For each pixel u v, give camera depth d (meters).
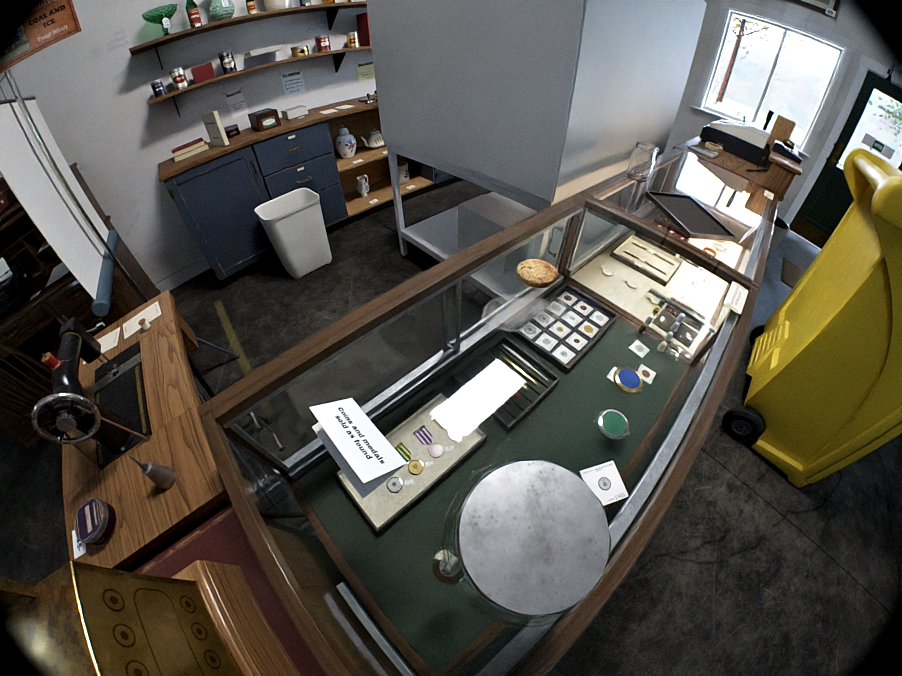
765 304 1.897
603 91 0.856
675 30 0.895
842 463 0.832
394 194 1.848
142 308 0.831
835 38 1.300
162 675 0.164
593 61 0.738
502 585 0.172
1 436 1.188
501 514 0.202
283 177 1.891
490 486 0.215
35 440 1.144
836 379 0.798
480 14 0.796
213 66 1.459
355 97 2.242
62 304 1.055
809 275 1.147
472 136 1.146
